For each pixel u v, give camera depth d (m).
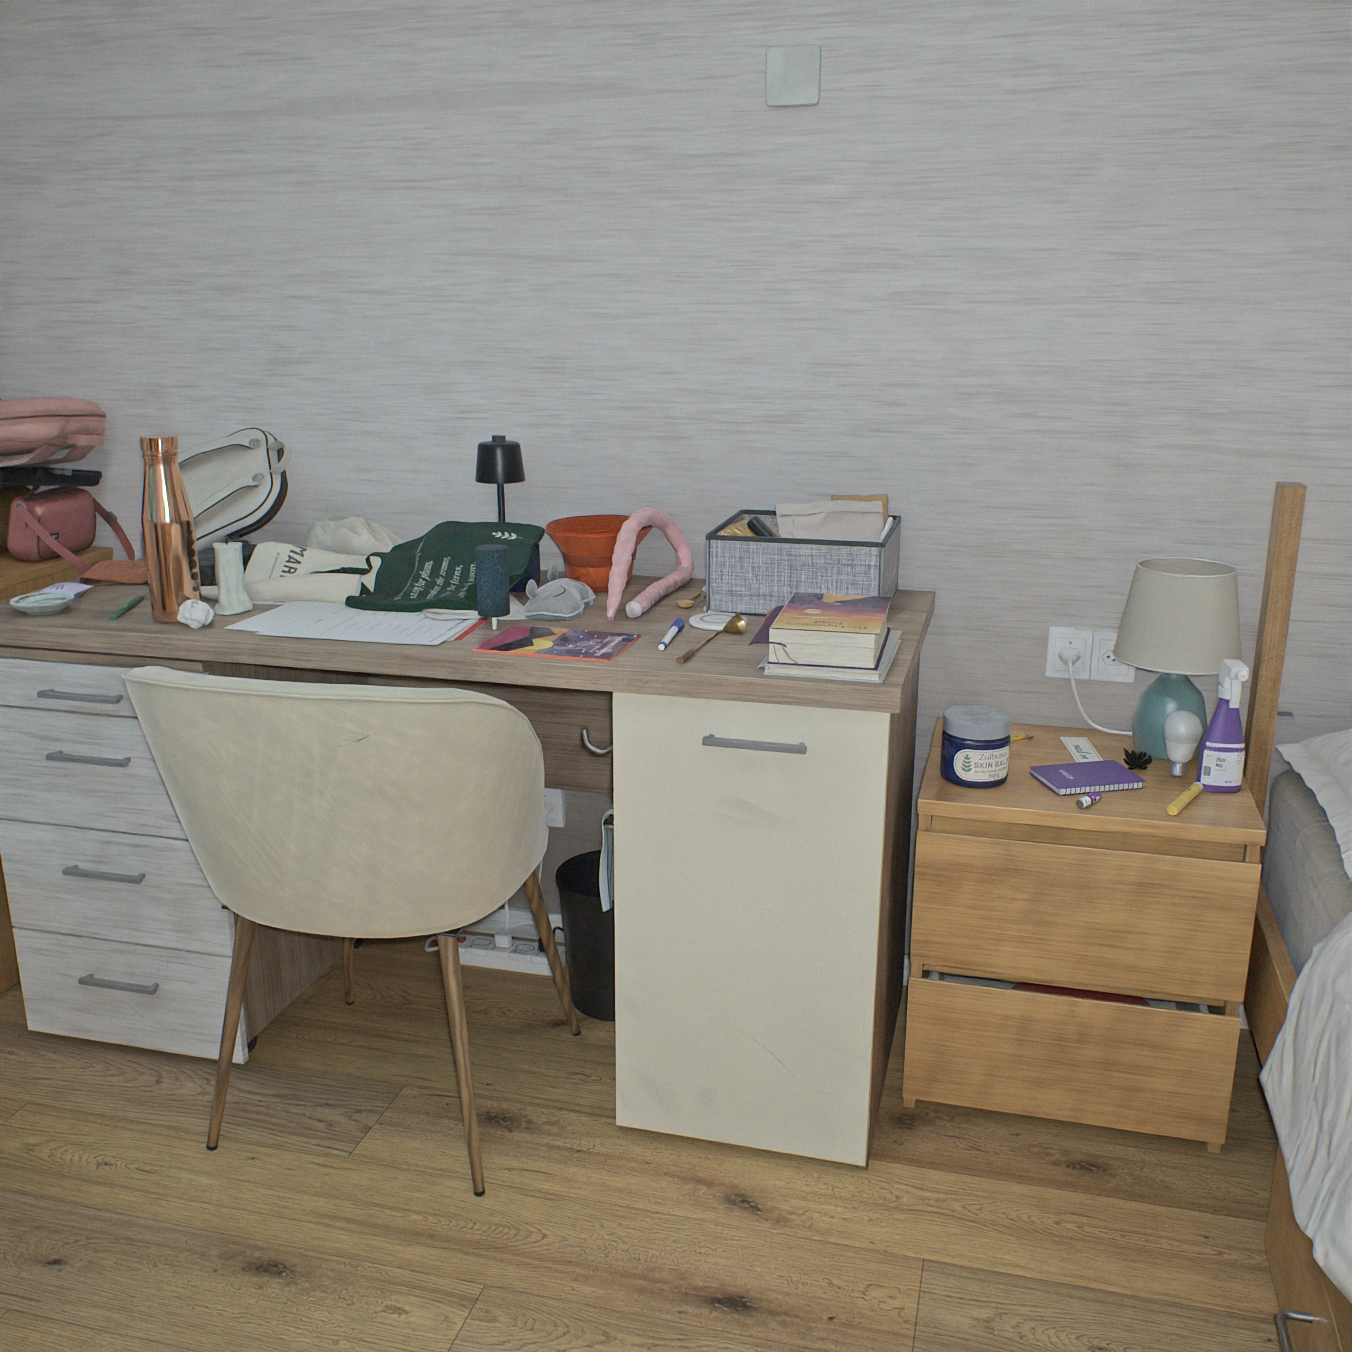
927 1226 1.897
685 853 1.926
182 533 2.068
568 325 2.375
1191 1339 1.693
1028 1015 2.048
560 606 2.118
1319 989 1.570
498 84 2.290
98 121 2.497
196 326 2.562
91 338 2.627
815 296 2.252
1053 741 2.252
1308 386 2.098
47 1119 2.143
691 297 2.306
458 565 2.278
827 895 1.887
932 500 2.296
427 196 2.376
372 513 2.575
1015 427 2.228
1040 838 2.010
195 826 1.847
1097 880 1.961
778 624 1.809
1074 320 2.159
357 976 2.588
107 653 2.100
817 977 1.927
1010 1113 2.157
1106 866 1.952
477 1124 1.955
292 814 1.760
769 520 2.363
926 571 2.332
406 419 2.503
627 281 2.327
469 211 2.364
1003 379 2.212
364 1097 2.201
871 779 1.822
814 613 1.870
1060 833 2.000
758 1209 1.933
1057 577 2.278
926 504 2.300
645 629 2.062
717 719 1.856
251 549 2.450
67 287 2.609
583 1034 2.386
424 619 2.114
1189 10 2.000
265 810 1.768
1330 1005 1.520
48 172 2.552
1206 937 1.943
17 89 2.522
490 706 1.768
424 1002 2.494
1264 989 1.942
